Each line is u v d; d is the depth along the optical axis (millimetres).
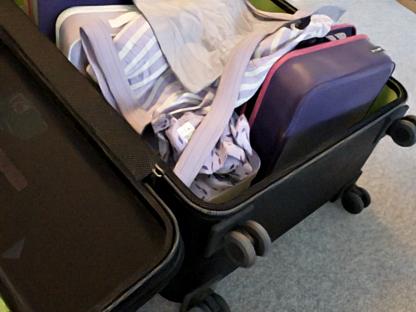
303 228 872
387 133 781
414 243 907
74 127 613
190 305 684
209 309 668
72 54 677
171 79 712
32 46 649
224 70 652
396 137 766
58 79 617
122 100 689
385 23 1519
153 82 717
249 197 551
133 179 543
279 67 643
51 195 566
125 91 687
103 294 518
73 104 595
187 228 558
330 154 662
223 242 555
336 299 785
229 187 652
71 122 617
